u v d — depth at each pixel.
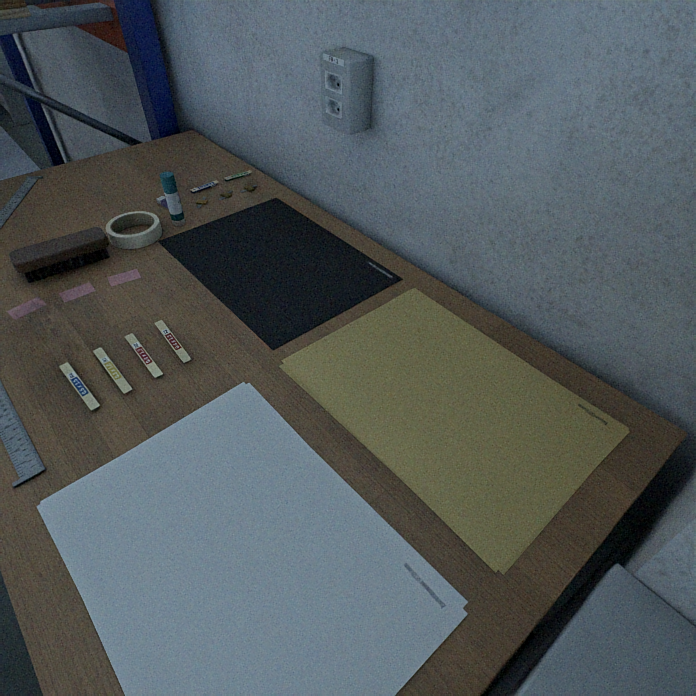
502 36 0.593
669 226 0.547
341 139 0.907
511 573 0.484
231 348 0.708
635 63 0.501
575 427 0.612
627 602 0.399
